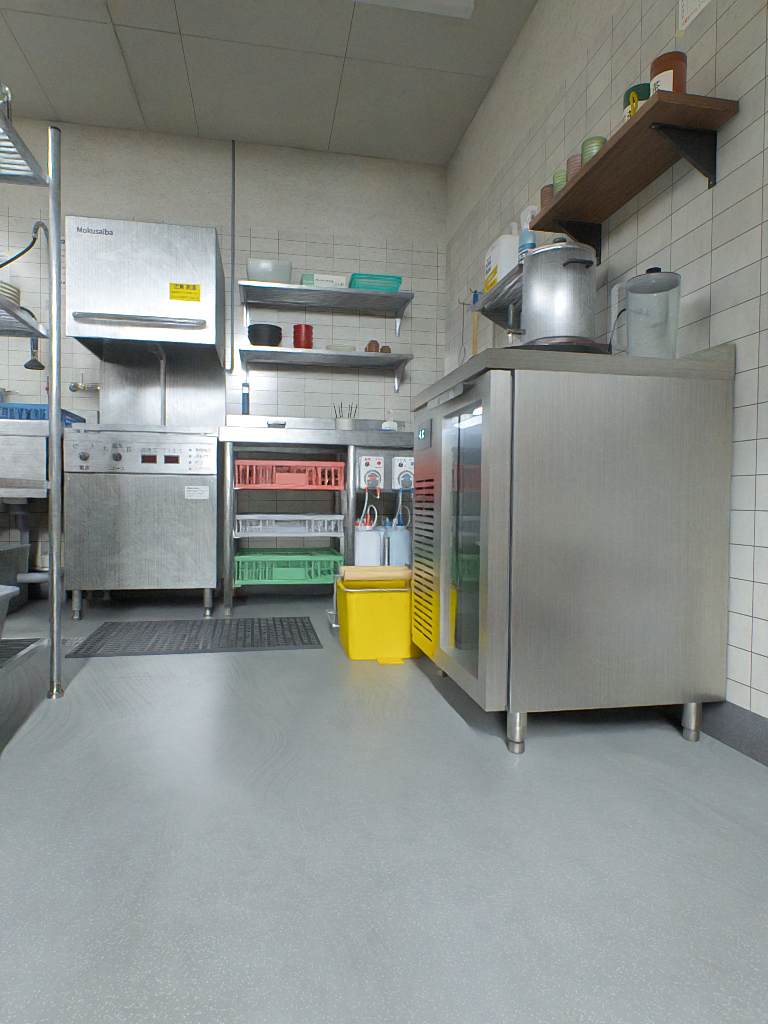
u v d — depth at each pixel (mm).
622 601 1336
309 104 3039
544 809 1098
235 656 2126
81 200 3231
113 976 706
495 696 1292
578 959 740
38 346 3210
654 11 1674
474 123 3118
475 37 2586
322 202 3459
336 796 1138
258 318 3411
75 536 2673
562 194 1757
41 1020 646
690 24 1531
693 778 1227
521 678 1298
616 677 1338
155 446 2721
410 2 2333
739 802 1131
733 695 1377
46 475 2725
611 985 701
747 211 1346
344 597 2142
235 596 3361
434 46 2640
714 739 1430
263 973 713
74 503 2669
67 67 2794
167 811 1077
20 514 2939
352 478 2889
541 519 1298
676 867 928
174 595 3364
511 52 2651
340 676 1902
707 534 1371
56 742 1372
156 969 718
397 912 821
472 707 1631
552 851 967
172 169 3310
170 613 2891
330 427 3438
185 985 695
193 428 2780
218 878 890
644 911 828
